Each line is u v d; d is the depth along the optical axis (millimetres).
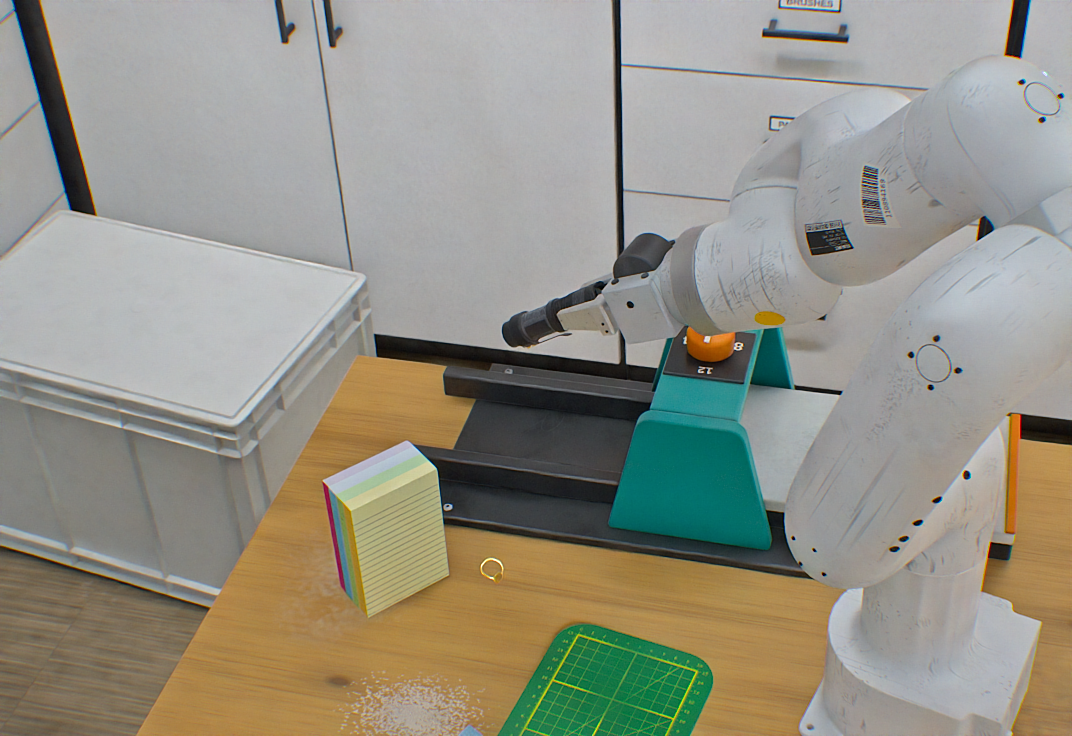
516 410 1459
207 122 2747
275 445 2368
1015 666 1110
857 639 1131
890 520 893
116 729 2347
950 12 2297
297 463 1427
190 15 2622
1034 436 2790
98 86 2759
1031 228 831
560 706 1189
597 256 2715
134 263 2563
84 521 2537
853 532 916
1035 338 795
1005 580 1280
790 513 965
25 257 2588
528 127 2592
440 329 2903
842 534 923
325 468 1420
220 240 2904
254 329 2407
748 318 1063
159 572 2538
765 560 1294
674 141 2540
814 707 1176
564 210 2674
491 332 2878
